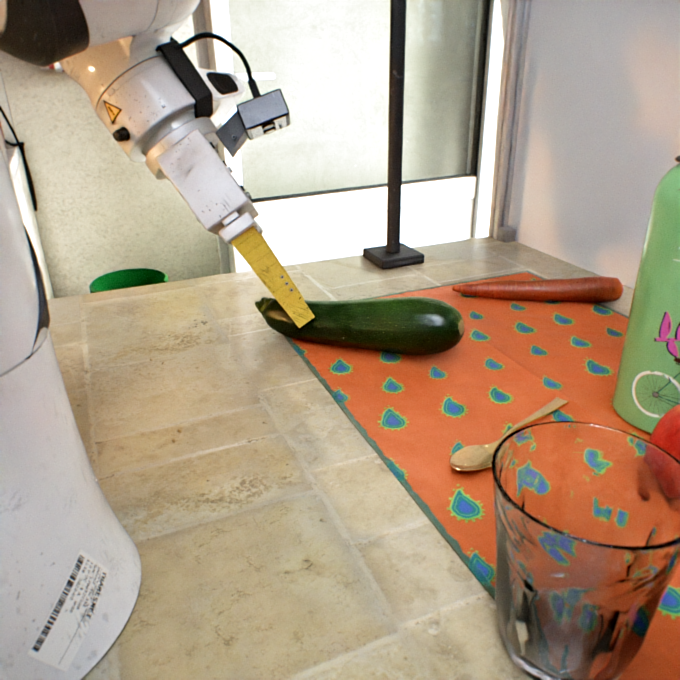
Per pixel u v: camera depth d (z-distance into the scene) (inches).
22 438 9.25
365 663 10.65
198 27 58.82
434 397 18.67
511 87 30.68
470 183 77.53
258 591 12.11
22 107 60.98
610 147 26.52
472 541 13.20
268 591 12.11
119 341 22.76
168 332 23.42
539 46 29.34
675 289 14.95
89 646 10.58
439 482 15.01
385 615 11.55
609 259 27.71
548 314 24.31
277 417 17.86
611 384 19.21
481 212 79.27
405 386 19.31
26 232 10.21
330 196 69.77
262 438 16.90
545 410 17.56
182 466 15.81
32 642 9.59
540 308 24.88
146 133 19.94
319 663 10.67
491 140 75.67
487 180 77.74
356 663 10.65
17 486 9.27
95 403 18.74
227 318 24.56
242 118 20.71
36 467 9.56
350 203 71.22
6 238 8.66
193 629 11.34
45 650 9.81
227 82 22.21
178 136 20.11
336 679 10.39
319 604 11.80
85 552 10.65
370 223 73.69
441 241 79.33
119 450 16.50
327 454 16.18
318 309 21.42
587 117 27.40
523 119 31.31
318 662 10.68
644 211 25.49
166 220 70.94
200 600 11.93
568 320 23.75
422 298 20.30
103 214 67.93
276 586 12.22
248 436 17.00
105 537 11.37
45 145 63.07
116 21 16.95
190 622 11.48
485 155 76.14
